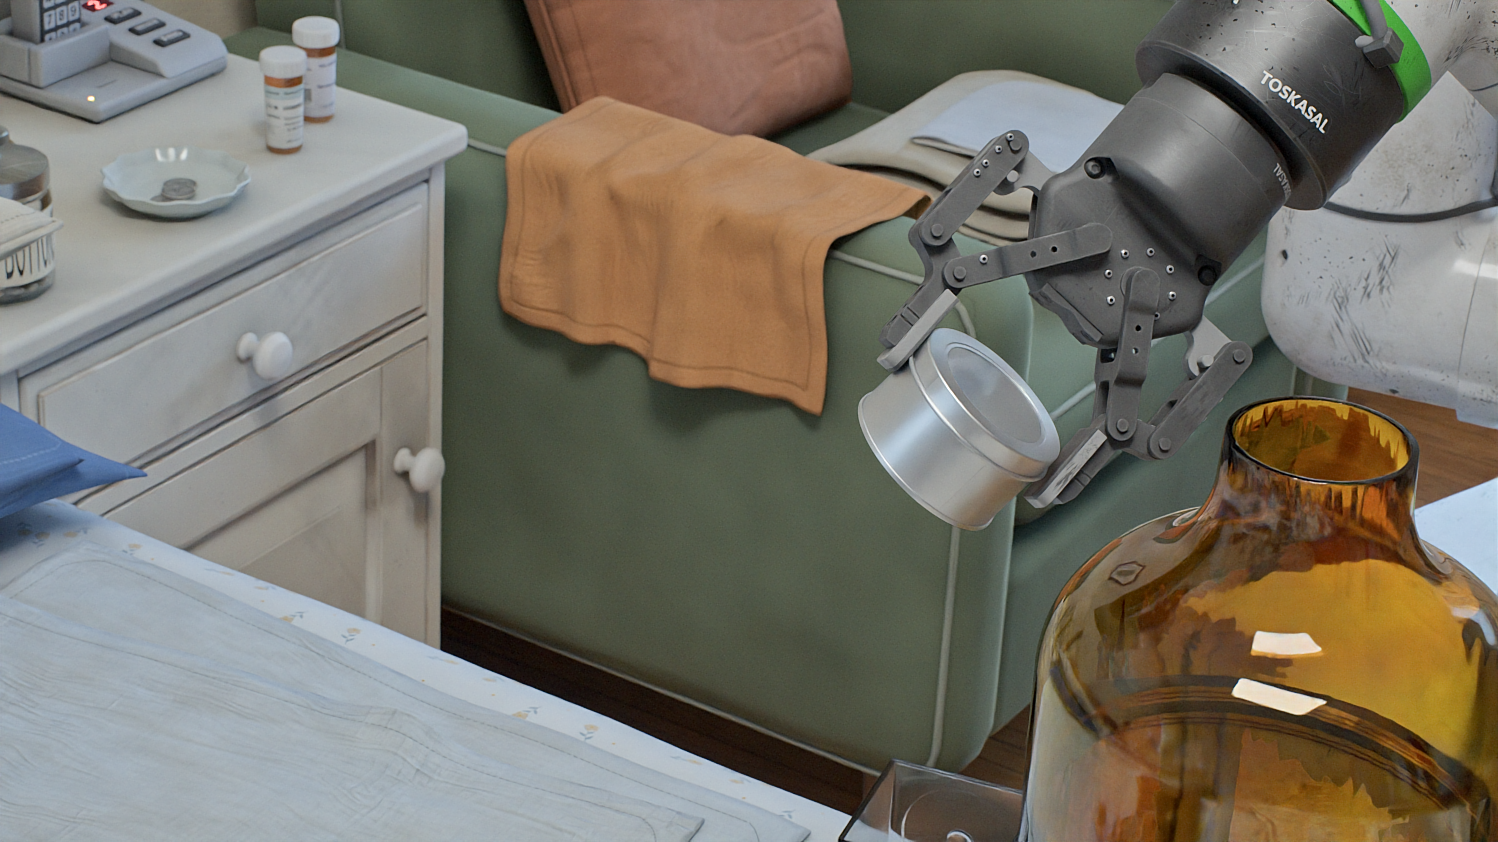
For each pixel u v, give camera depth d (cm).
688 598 256.0
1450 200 188.6
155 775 169.4
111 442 220.9
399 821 166.8
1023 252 132.7
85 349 216.9
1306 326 194.2
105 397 219.0
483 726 175.4
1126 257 134.1
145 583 186.7
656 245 244.7
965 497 131.7
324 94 241.8
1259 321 282.7
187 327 224.2
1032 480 132.3
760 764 283.5
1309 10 132.0
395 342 246.5
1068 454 133.8
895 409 131.9
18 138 237.4
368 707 175.3
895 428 131.7
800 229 238.1
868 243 238.6
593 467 256.7
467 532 267.1
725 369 243.6
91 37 244.4
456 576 269.3
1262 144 132.7
